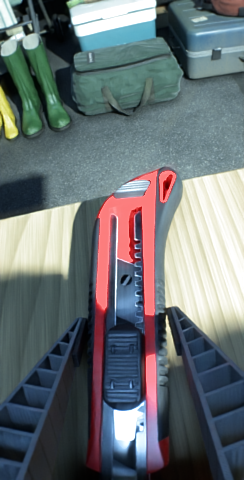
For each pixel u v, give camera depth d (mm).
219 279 156
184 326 130
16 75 1337
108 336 128
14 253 185
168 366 138
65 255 179
